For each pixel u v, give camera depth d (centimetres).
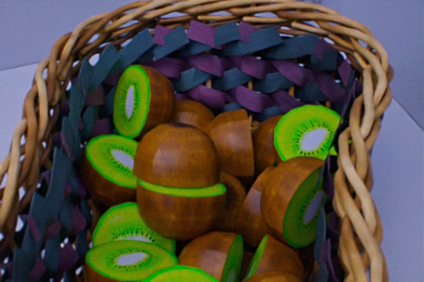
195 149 36.5
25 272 28.2
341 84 43.2
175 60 47.5
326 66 42.4
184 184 36.1
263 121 49.2
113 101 46.3
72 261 36.0
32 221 29.9
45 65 38.7
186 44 46.8
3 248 28.6
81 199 40.5
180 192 35.3
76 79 42.0
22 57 65.8
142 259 35.6
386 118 55.3
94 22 43.6
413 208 45.7
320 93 45.4
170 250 39.0
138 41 44.8
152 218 35.3
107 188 39.1
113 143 42.1
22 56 65.7
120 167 40.3
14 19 62.9
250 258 42.3
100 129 45.6
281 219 34.3
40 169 36.2
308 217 36.0
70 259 35.8
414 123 54.5
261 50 46.8
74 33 41.5
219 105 49.2
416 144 52.0
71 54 41.3
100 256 35.4
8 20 62.7
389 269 41.1
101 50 44.2
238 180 42.2
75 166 41.5
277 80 47.1
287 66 46.1
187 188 36.3
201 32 45.2
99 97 45.1
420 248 42.4
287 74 46.3
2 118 58.2
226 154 42.3
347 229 26.5
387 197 46.9
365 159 29.4
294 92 47.7
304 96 46.7
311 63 44.9
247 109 49.1
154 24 46.3
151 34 45.7
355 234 27.8
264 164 43.8
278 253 34.6
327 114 41.3
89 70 41.9
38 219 30.6
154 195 34.8
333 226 31.9
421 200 46.4
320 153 39.9
